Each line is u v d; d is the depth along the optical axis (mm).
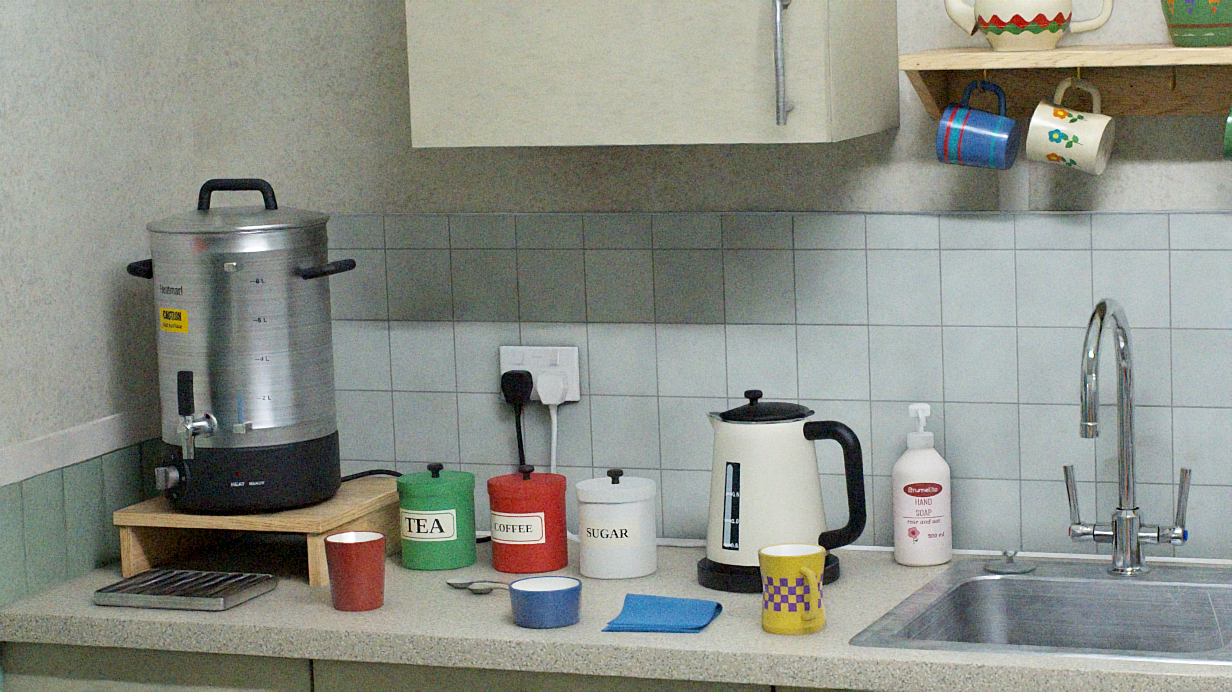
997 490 4025
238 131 4383
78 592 4027
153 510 4096
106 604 3933
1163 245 3900
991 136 3849
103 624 3869
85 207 4148
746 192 4110
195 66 4395
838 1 3769
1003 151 3846
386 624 3765
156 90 4315
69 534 4114
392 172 4301
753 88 3767
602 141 3850
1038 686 3422
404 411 4333
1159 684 3370
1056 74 3911
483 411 4287
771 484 3861
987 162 3864
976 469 4032
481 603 3864
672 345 4168
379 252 4314
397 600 3902
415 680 3745
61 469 4101
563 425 4245
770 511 3861
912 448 3986
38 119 4038
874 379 4068
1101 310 3711
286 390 4018
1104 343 3945
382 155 4303
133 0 4255
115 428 4214
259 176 4380
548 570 4041
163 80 4333
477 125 3911
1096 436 3672
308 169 4350
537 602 3700
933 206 4016
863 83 3867
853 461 3856
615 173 4176
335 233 4336
